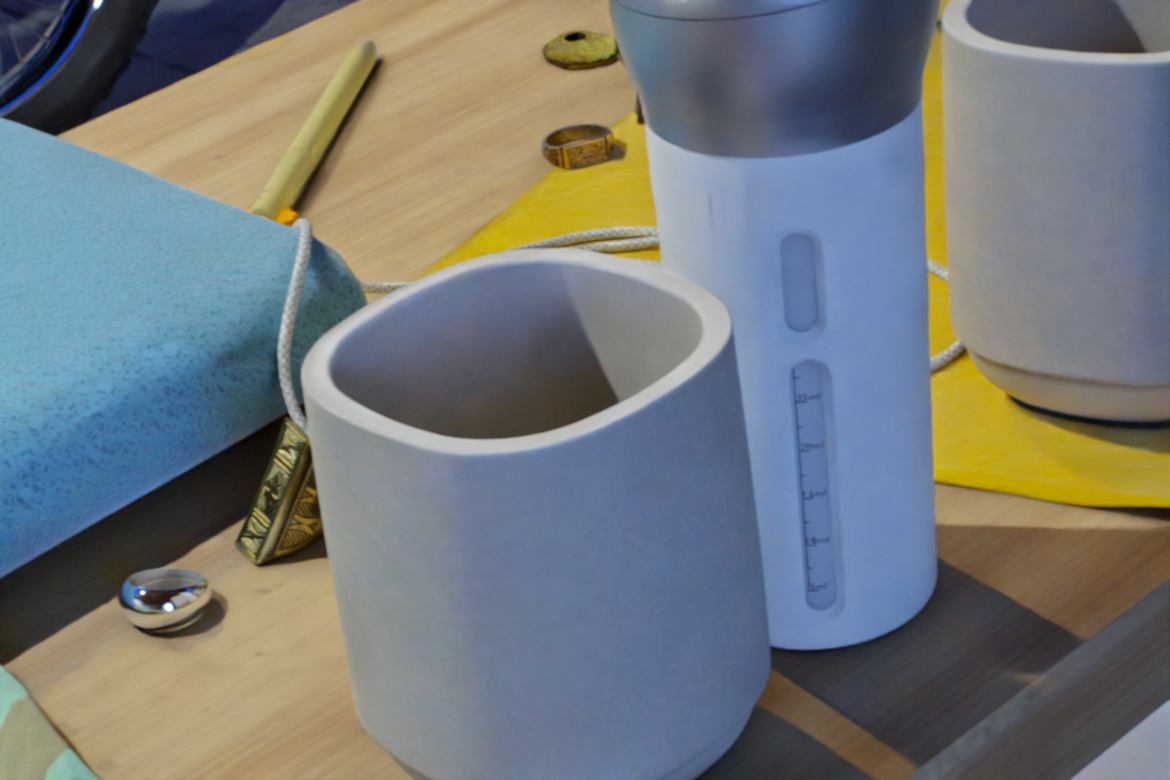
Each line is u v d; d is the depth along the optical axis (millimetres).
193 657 614
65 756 558
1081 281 611
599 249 759
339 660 605
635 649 501
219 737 585
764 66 499
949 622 586
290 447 639
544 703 501
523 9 935
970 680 567
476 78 887
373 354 528
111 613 634
